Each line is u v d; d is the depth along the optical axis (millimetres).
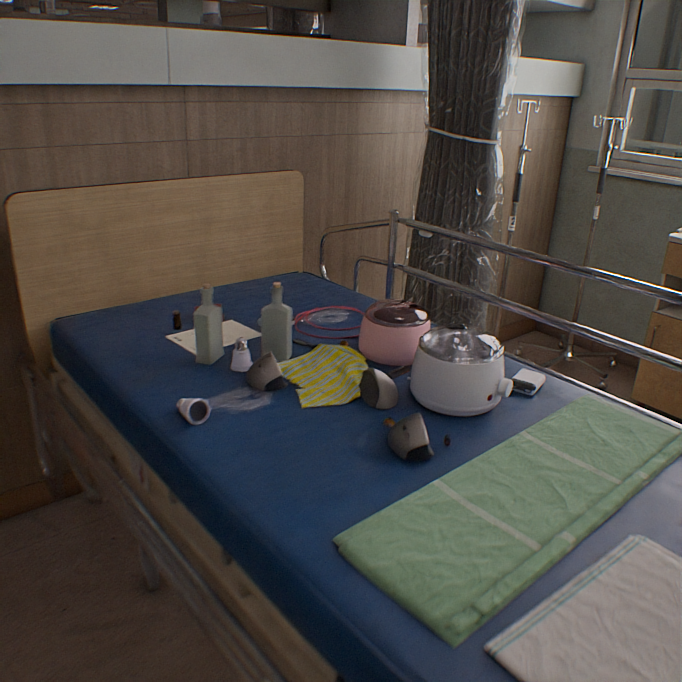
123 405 1323
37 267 1718
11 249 1679
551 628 785
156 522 1159
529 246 3446
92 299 1849
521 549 912
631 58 3036
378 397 1306
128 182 1826
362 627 792
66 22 1629
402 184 2673
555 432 1225
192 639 1627
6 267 1779
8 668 1512
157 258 1940
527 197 3282
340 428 1230
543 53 3322
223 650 1001
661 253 3082
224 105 2040
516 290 3508
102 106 1799
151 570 1718
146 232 1889
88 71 1706
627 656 747
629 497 1052
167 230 1930
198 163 2052
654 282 3143
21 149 1701
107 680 1500
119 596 1750
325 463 1123
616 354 3273
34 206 1661
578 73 3144
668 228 3027
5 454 1959
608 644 763
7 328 1838
